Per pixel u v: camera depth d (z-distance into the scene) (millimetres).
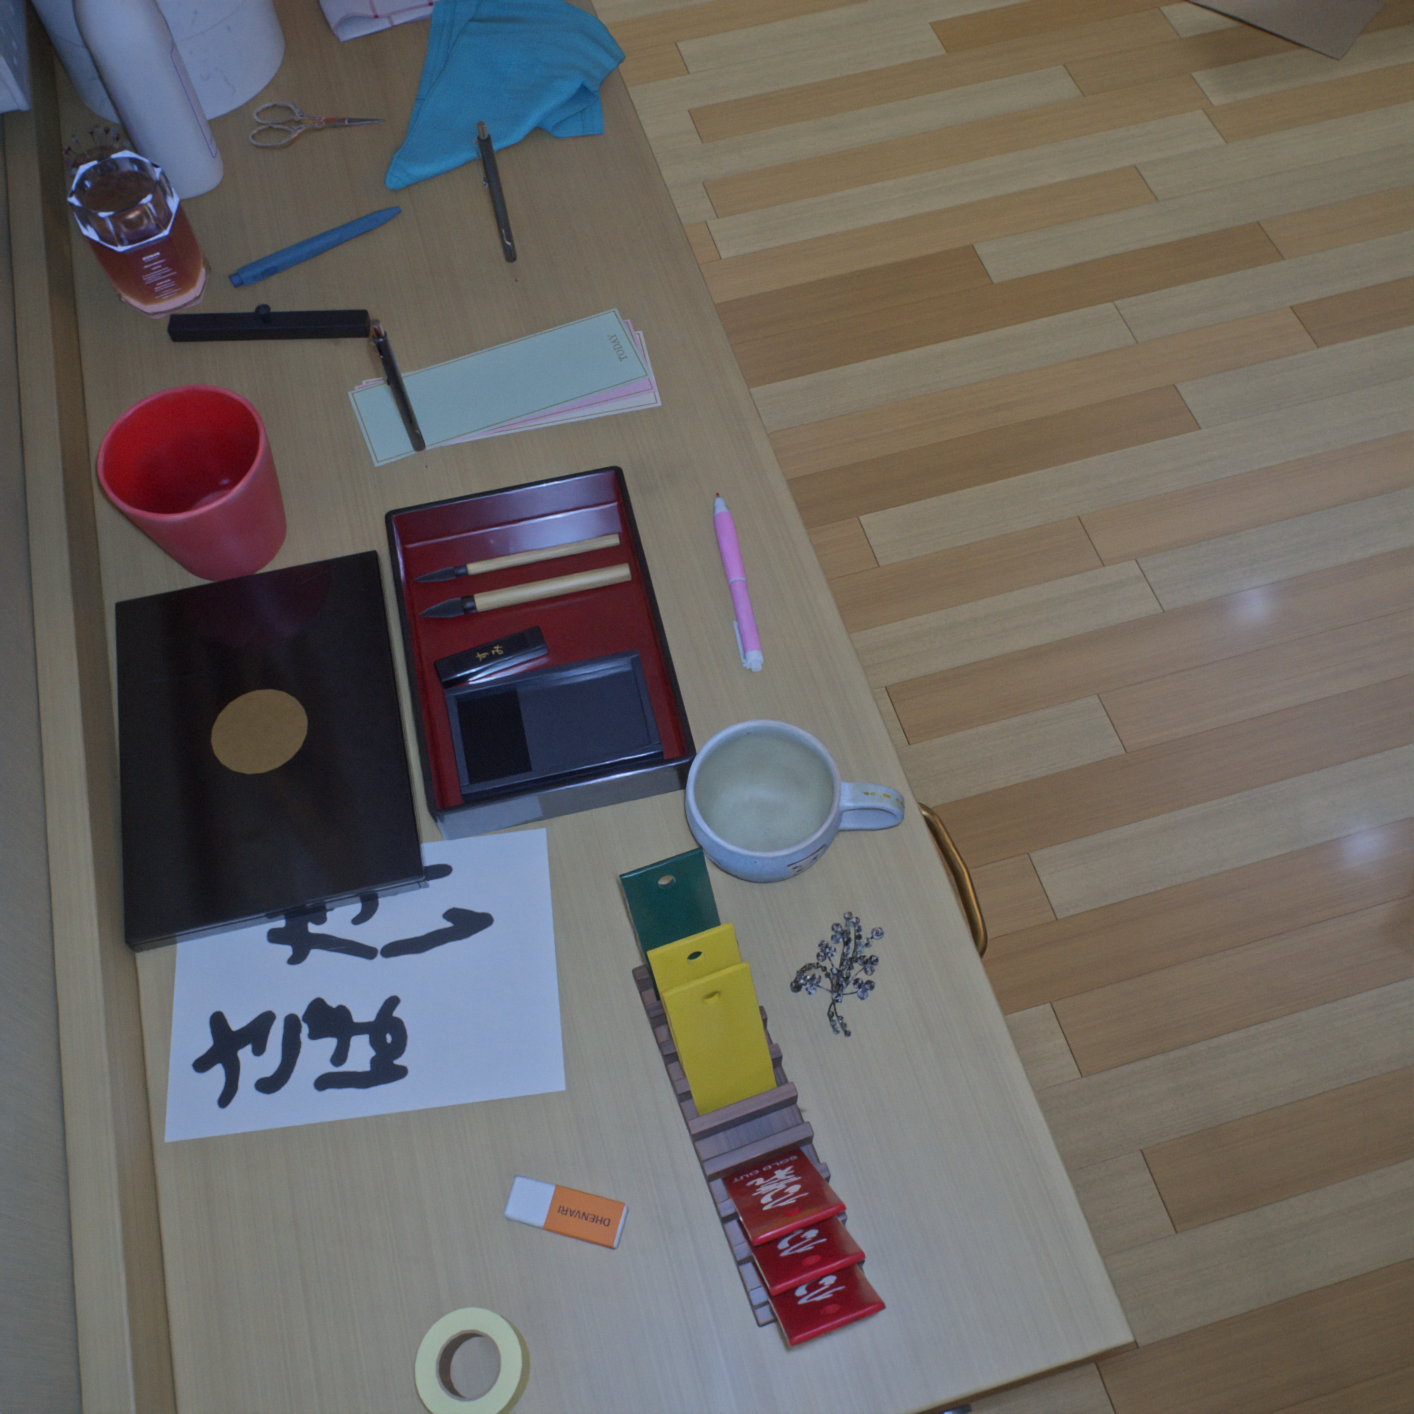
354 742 845
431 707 870
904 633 1919
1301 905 1708
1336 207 2295
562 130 1135
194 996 789
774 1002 776
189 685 869
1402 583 1932
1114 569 1959
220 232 1093
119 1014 756
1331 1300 1491
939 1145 736
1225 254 2251
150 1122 756
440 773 847
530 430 984
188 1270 717
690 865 709
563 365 1009
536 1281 709
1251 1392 1450
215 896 799
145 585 930
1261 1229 1528
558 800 813
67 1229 682
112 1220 683
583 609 903
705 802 811
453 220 1091
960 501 2026
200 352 1032
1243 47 2500
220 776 837
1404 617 1905
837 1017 760
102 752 845
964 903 923
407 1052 769
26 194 1049
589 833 830
